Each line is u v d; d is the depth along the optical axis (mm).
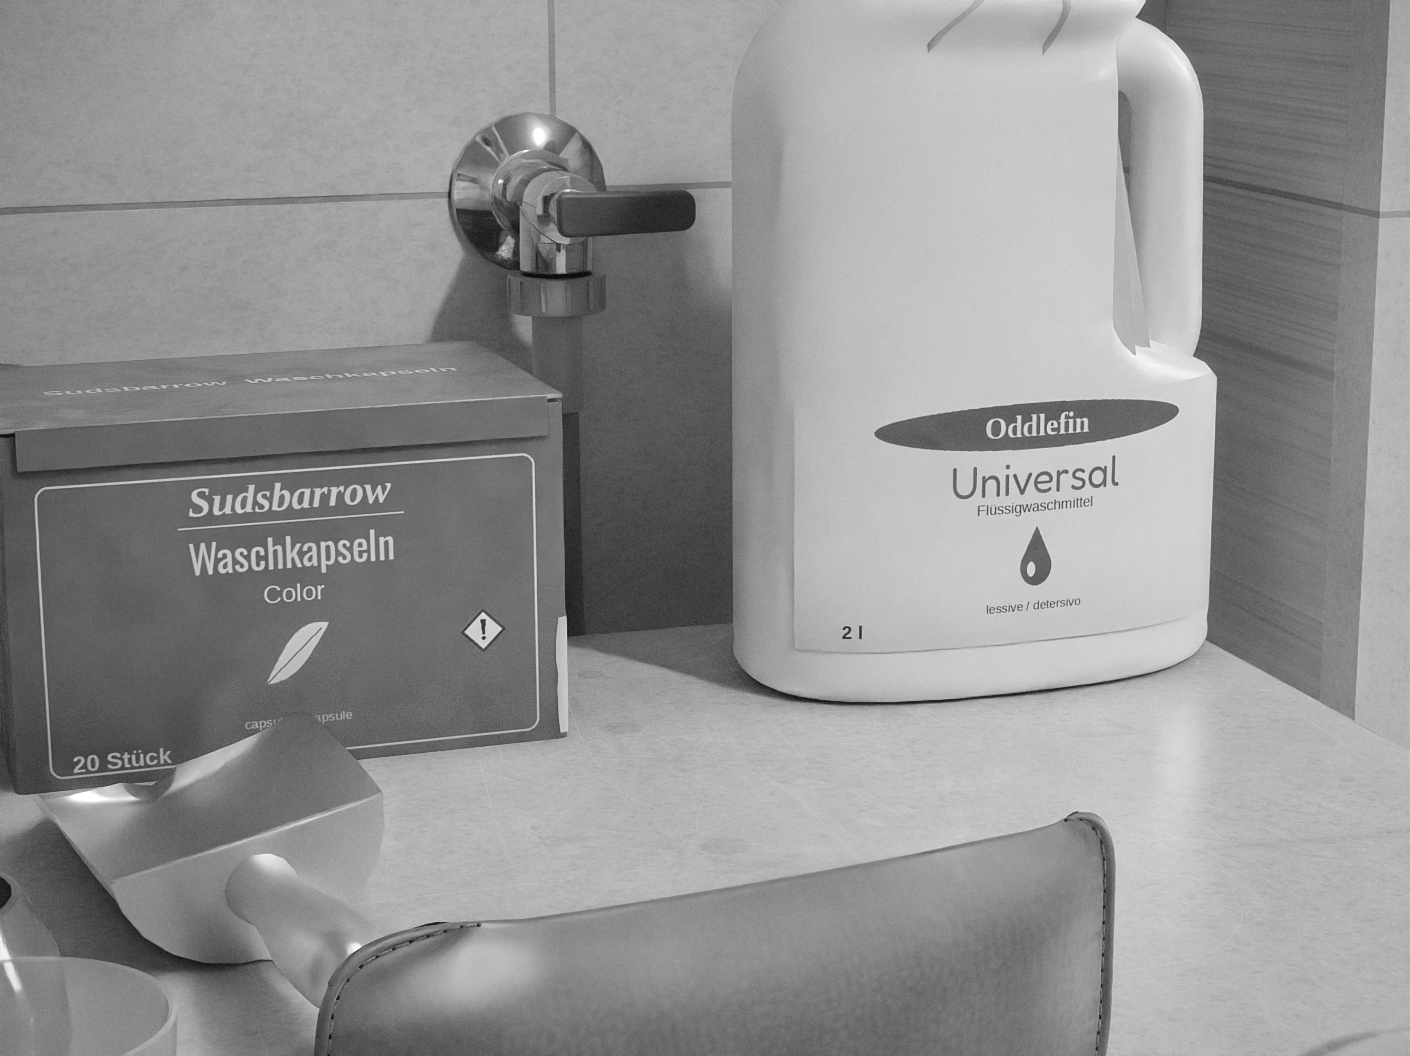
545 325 1005
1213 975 683
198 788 806
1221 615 1093
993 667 909
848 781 831
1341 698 1007
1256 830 787
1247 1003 665
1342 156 980
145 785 809
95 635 819
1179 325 943
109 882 673
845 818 798
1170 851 770
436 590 851
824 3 873
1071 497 905
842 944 539
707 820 797
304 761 763
